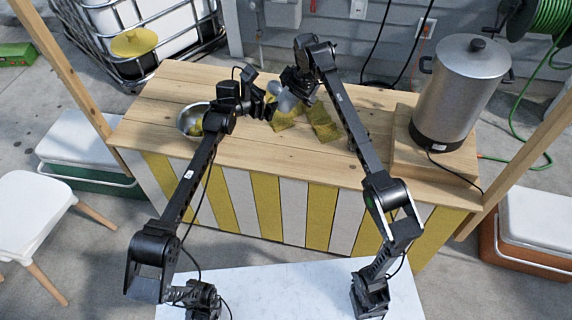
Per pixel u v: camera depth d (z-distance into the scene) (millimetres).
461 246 2006
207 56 3093
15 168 2409
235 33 2878
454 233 1523
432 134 1255
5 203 1711
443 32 2489
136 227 2124
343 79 2873
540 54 2449
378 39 2576
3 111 2742
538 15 1913
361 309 1093
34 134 2592
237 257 1998
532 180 2257
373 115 1566
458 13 2362
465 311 1800
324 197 1458
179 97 1663
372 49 2652
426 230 1479
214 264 1976
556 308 1798
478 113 1167
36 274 1658
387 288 1058
